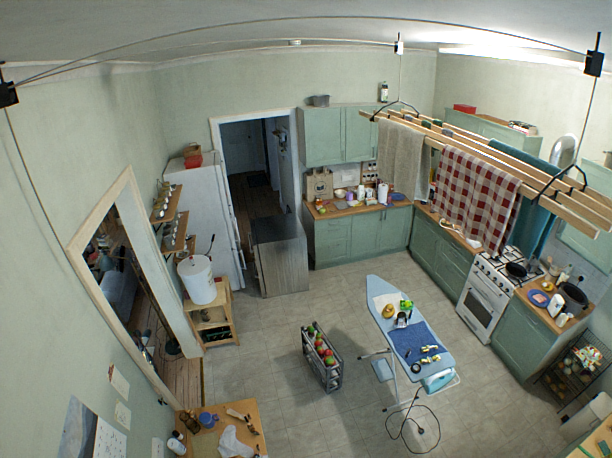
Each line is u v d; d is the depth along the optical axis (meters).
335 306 3.532
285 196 5.094
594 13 0.374
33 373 0.629
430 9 0.719
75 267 1.008
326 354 2.398
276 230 3.446
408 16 0.883
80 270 1.027
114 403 1.045
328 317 3.390
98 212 1.294
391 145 1.527
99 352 1.062
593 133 1.734
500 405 2.235
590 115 1.714
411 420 2.269
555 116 2.054
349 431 2.241
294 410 2.439
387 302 2.375
